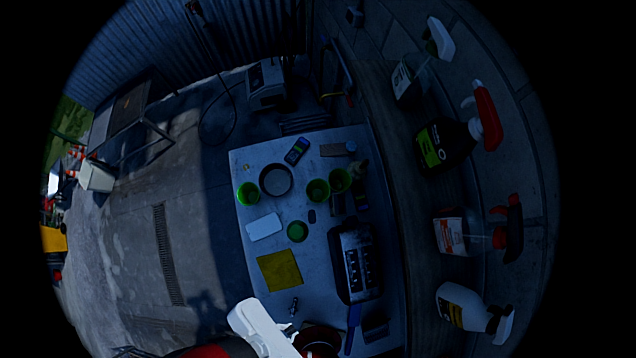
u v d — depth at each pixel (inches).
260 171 35.67
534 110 4.75
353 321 31.20
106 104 51.15
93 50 23.52
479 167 13.07
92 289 66.39
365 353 31.58
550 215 4.81
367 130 34.94
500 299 9.84
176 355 8.21
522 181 7.87
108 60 34.44
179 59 56.84
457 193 15.78
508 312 5.55
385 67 17.28
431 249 15.33
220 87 75.59
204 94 75.48
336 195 30.25
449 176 15.97
